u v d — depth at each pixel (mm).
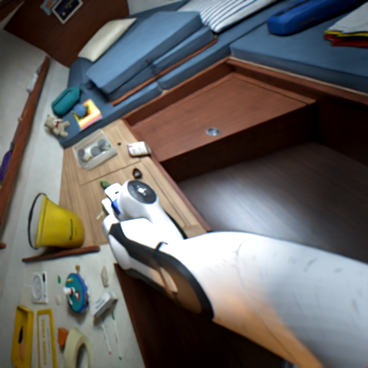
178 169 1001
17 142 1075
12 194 1054
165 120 1047
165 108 1093
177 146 915
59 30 1961
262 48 711
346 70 515
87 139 1299
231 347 672
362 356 104
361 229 620
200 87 986
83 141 1320
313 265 135
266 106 745
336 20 589
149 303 604
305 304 127
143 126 1136
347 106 577
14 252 899
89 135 1177
